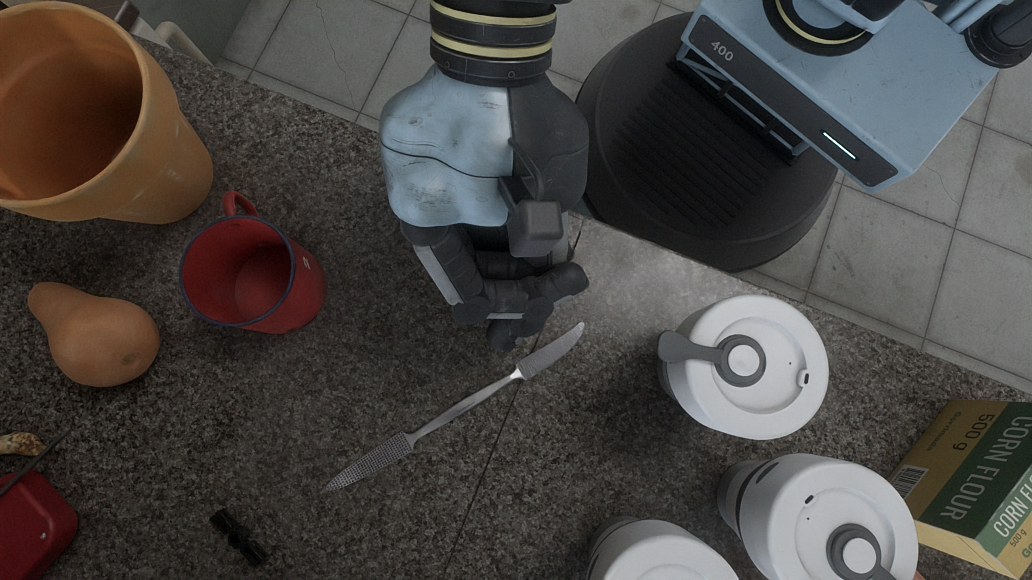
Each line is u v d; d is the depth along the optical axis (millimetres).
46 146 400
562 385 442
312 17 1455
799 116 717
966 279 1388
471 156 242
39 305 404
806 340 335
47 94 390
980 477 367
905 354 455
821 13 693
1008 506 339
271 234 418
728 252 1092
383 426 432
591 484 430
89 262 447
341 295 449
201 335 440
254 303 441
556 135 270
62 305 393
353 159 469
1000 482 352
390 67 1437
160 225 454
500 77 237
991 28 674
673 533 319
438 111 252
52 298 403
